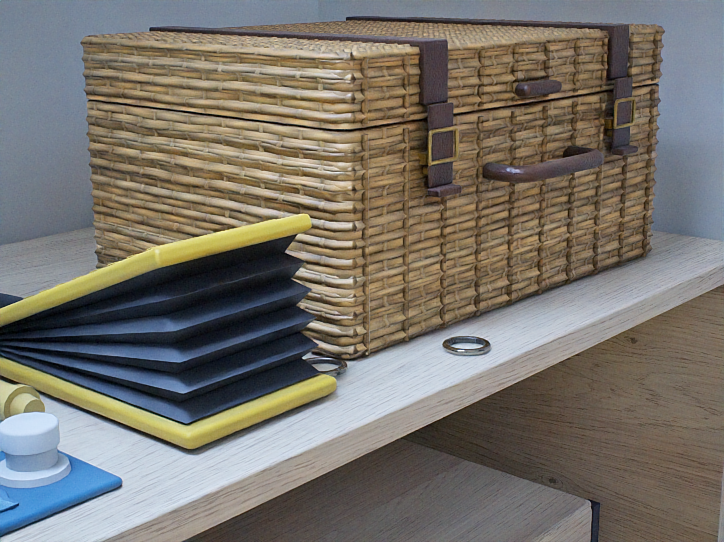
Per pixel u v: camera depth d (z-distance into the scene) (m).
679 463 1.207
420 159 0.817
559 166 0.881
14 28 1.149
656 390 1.208
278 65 0.788
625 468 1.252
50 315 0.737
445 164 0.824
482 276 0.896
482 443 1.377
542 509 1.135
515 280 0.930
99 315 0.697
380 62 0.773
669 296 0.991
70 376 0.728
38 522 0.576
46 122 1.194
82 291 0.689
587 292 0.972
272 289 0.715
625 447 1.247
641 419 1.227
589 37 0.949
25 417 0.618
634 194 1.050
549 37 0.911
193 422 0.664
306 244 0.803
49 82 1.189
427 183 0.831
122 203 0.943
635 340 1.212
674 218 1.202
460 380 0.772
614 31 0.968
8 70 1.151
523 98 0.899
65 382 0.730
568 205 0.969
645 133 1.044
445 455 1.261
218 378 0.674
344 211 0.777
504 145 0.888
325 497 1.164
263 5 1.395
